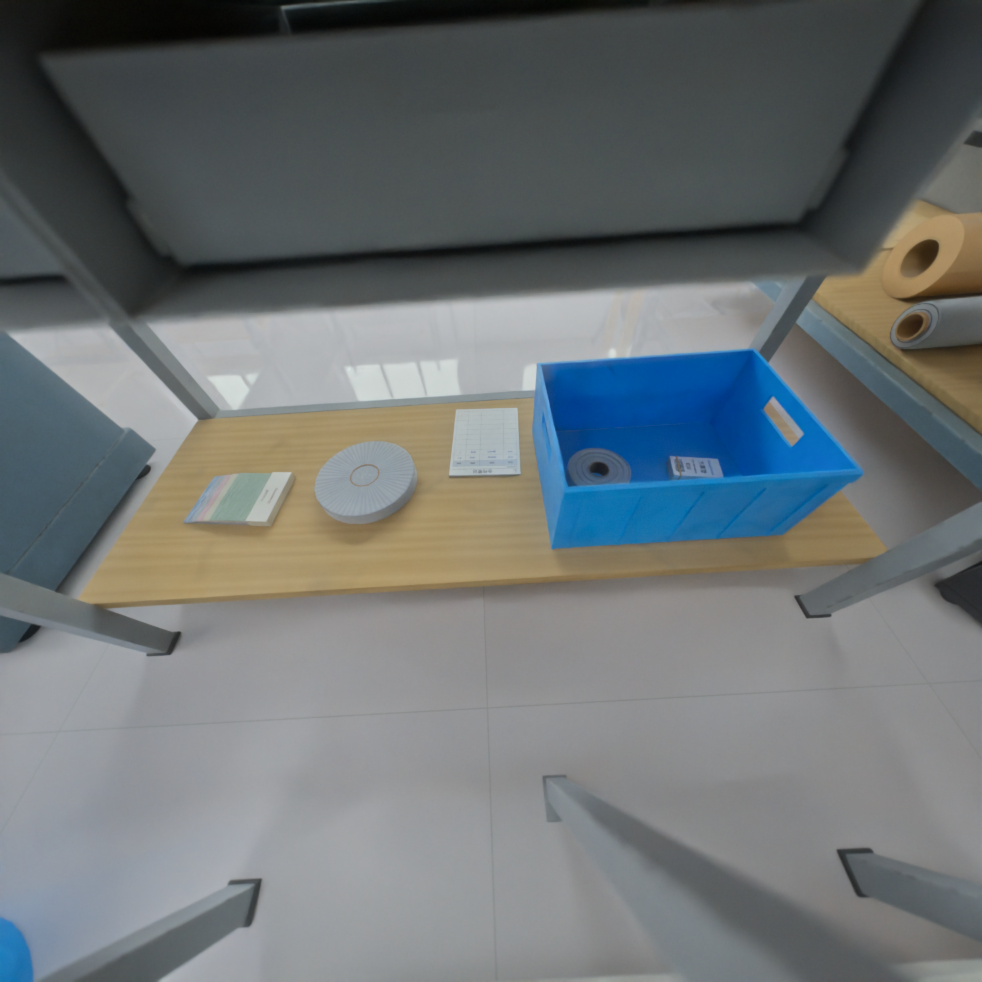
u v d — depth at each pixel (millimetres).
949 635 656
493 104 177
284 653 692
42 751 613
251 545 629
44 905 502
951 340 707
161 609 758
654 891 139
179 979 457
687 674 638
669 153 195
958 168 1164
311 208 208
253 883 500
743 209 217
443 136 186
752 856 499
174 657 697
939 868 484
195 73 165
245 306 212
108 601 578
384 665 670
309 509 671
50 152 176
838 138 193
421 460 733
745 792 539
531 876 497
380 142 187
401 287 217
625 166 199
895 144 184
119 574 607
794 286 670
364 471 684
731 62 170
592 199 210
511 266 228
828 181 208
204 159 189
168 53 160
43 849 538
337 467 694
